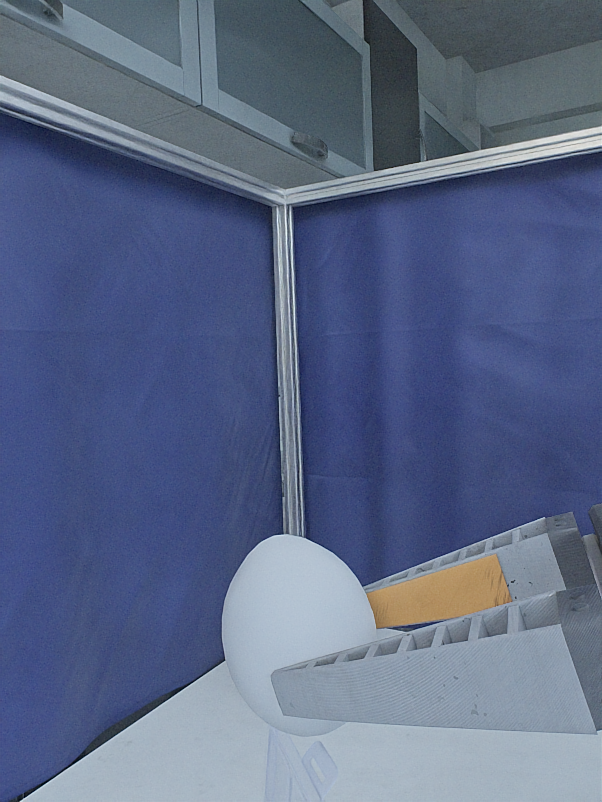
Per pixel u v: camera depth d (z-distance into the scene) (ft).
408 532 2.628
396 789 1.662
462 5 8.929
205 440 2.379
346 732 1.925
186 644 2.262
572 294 2.267
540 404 2.350
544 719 0.585
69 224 1.860
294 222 2.819
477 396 2.431
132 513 2.084
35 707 1.731
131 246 2.092
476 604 0.897
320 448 2.808
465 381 2.444
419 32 9.512
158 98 4.002
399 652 0.664
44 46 3.311
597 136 2.108
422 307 2.540
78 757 2.049
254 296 2.688
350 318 2.709
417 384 2.573
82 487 1.896
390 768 1.748
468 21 9.362
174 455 2.235
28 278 1.730
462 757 1.784
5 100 1.581
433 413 2.542
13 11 2.992
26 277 1.725
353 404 2.733
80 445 1.890
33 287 1.741
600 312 2.221
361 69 6.209
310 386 2.830
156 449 2.175
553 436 2.334
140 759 1.831
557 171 2.270
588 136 2.112
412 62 7.306
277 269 2.741
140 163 2.130
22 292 1.716
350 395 2.736
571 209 2.251
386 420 2.618
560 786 1.649
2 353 1.672
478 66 10.827
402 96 7.044
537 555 0.871
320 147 5.209
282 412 2.776
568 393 2.296
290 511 2.798
